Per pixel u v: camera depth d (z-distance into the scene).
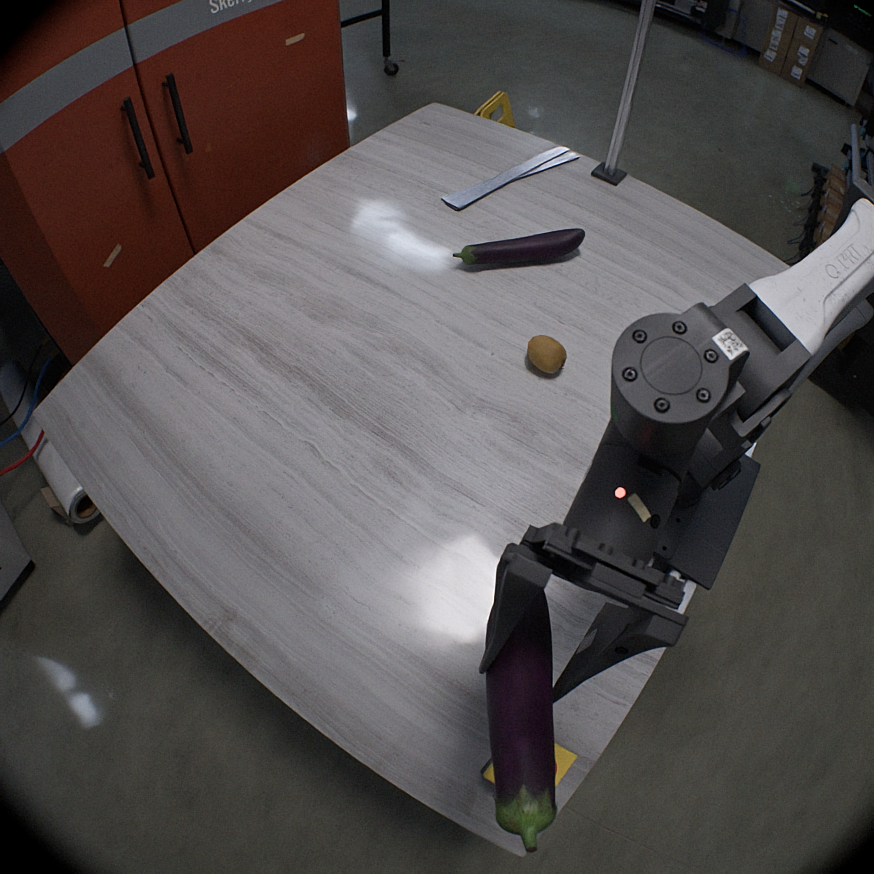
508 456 0.681
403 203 0.931
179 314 0.788
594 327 0.794
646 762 1.075
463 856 0.953
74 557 1.267
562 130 2.439
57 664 1.096
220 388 0.718
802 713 1.104
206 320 0.781
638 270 0.867
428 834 0.983
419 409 0.711
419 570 0.605
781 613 1.263
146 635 1.183
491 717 0.290
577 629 0.574
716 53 3.778
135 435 0.675
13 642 1.099
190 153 0.856
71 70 0.539
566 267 0.858
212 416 0.695
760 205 2.256
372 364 0.745
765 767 1.034
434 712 0.523
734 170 2.416
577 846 0.963
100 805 0.901
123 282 0.946
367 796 1.028
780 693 1.143
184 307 0.796
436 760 0.495
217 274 0.834
